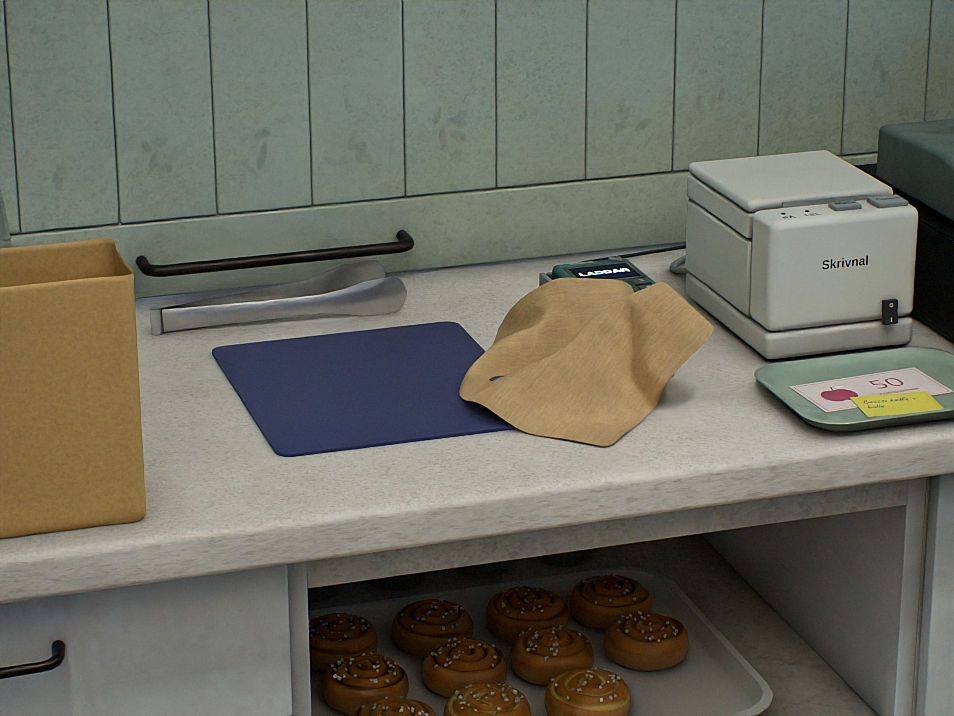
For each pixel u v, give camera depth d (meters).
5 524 1.856
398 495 1.937
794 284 2.187
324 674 2.306
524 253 2.486
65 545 1.851
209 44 2.321
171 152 2.343
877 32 2.530
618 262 2.343
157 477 1.973
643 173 2.502
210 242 2.380
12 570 1.835
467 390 2.124
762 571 2.461
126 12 2.285
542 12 2.411
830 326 2.217
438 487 1.952
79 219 2.337
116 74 2.301
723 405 2.116
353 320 2.327
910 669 2.194
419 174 2.427
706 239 2.307
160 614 1.929
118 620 1.920
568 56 2.434
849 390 2.135
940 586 2.151
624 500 1.976
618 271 2.316
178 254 2.374
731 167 2.312
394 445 2.034
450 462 2.000
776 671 2.315
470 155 2.437
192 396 2.142
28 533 1.865
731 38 2.482
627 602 2.382
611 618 2.374
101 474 1.867
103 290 1.819
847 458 2.028
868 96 2.551
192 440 2.047
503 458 2.007
